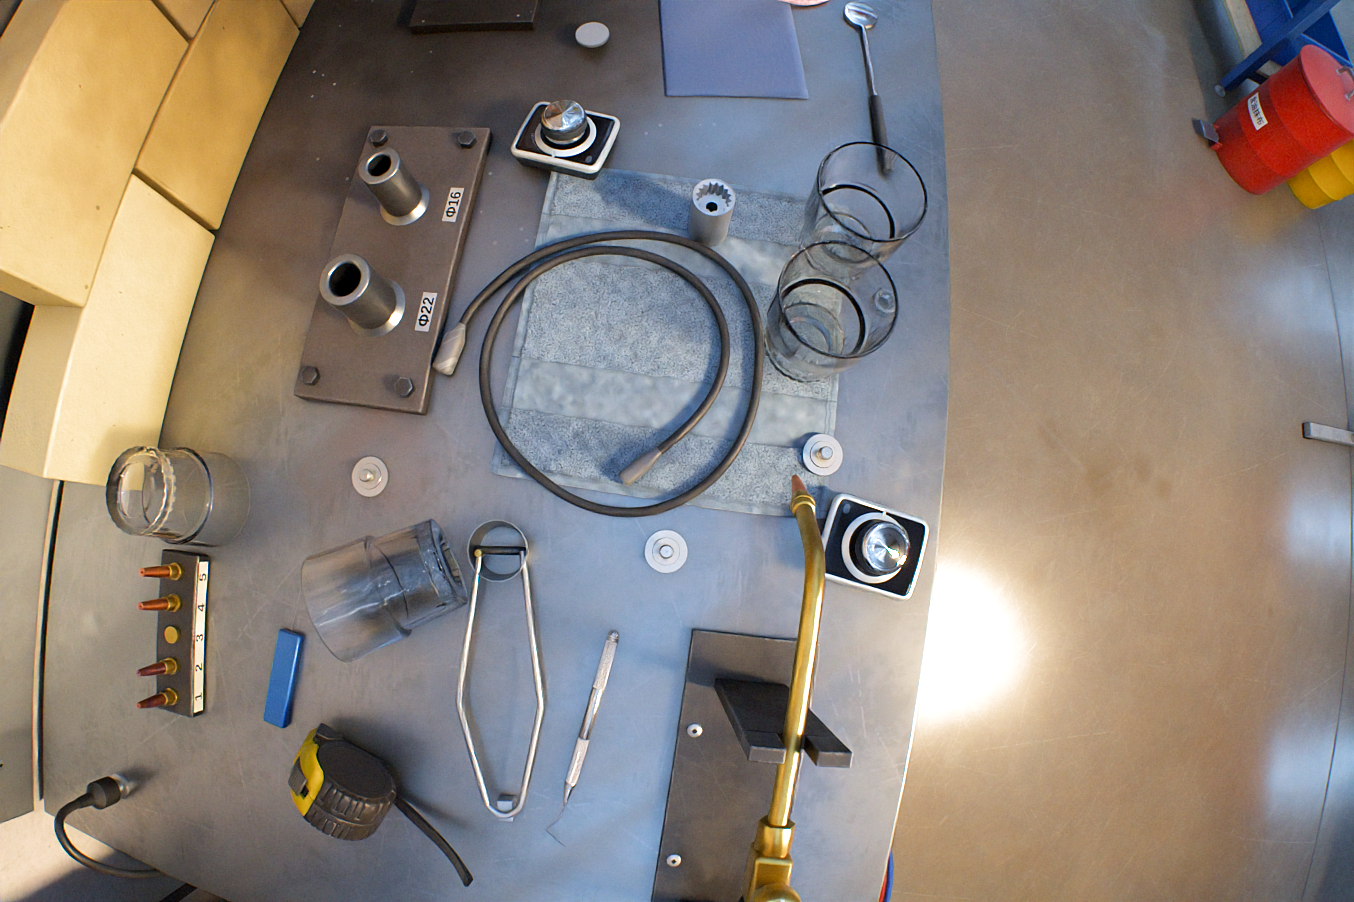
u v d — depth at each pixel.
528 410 0.435
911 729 0.407
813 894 0.388
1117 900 1.085
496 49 0.489
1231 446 1.257
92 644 0.407
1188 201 1.363
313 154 0.473
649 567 0.424
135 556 0.419
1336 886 1.053
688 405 0.437
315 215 0.463
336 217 0.463
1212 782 1.125
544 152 0.446
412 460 0.434
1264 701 1.154
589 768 0.403
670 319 0.446
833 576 0.405
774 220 0.459
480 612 0.418
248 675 0.408
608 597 0.421
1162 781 1.131
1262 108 1.182
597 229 0.456
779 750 0.262
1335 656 1.167
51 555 0.432
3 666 0.362
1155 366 1.285
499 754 0.403
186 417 0.437
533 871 0.390
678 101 0.480
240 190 0.468
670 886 0.384
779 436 0.434
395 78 0.484
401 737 0.404
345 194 0.466
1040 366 1.279
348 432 0.436
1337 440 1.230
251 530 0.424
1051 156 1.368
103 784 0.365
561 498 0.425
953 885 1.105
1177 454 1.252
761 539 0.427
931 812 1.133
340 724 0.404
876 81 0.487
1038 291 1.307
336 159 0.472
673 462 0.431
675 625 0.418
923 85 0.487
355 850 0.389
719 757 0.399
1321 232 1.371
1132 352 1.289
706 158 0.471
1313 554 1.213
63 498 0.425
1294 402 1.278
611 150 0.472
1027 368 1.278
